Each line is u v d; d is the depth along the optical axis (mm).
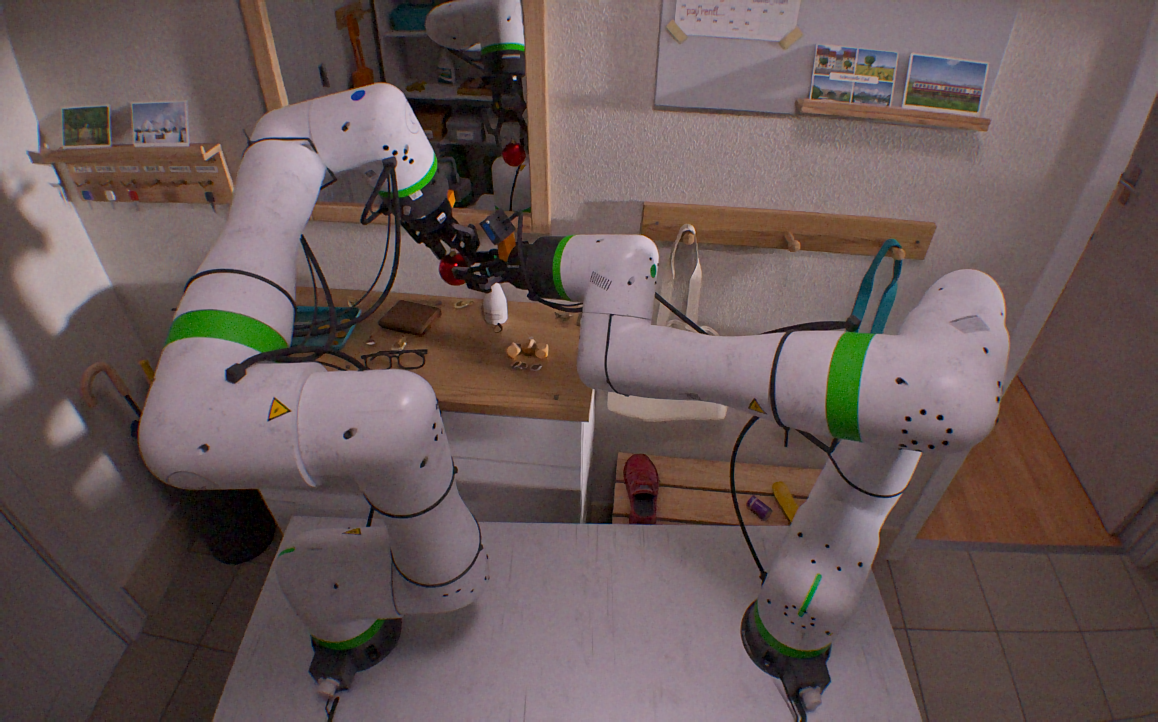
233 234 665
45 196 1318
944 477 1687
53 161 1250
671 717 918
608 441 1747
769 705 931
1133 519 1946
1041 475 2239
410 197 864
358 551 858
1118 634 1714
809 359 666
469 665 977
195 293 606
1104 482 2065
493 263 989
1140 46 946
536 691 948
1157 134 1862
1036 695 1591
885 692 941
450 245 1003
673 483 1653
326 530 899
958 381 576
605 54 1090
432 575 776
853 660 986
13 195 1225
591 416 1491
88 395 1327
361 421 550
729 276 1359
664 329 823
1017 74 1020
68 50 1150
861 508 935
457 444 1258
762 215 1239
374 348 1299
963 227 1222
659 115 1150
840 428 656
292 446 538
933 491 1729
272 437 534
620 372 828
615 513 1578
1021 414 2502
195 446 529
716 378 745
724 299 1399
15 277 1256
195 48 1139
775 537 1178
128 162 1299
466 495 1367
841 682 957
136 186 1338
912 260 1285
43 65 1173
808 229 1248
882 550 1932
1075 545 1985
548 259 905
